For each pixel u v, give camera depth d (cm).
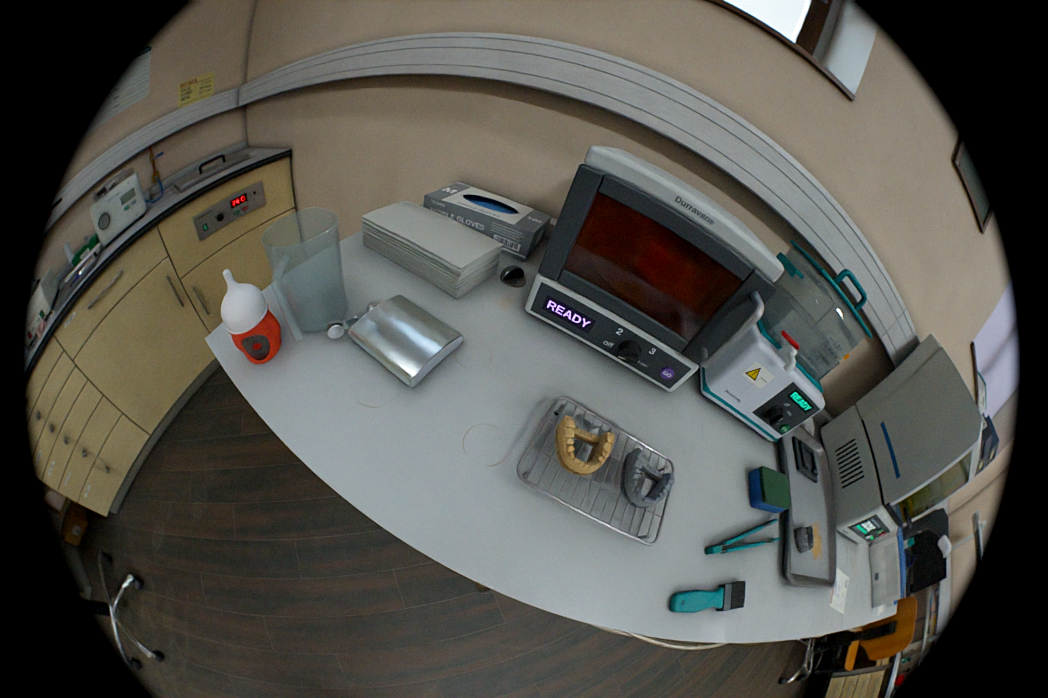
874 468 26.7
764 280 22.3
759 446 39.7
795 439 42.6
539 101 41.5
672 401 39.7
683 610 20.0
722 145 30.1
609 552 24.3
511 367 35.3
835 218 25.0
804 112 18.1
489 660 61.7
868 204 19.8
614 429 33.7
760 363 32.2
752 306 24.8
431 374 31.5
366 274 38.5
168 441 57.8
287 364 26.4
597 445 28.1
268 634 39.8
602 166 24.0
